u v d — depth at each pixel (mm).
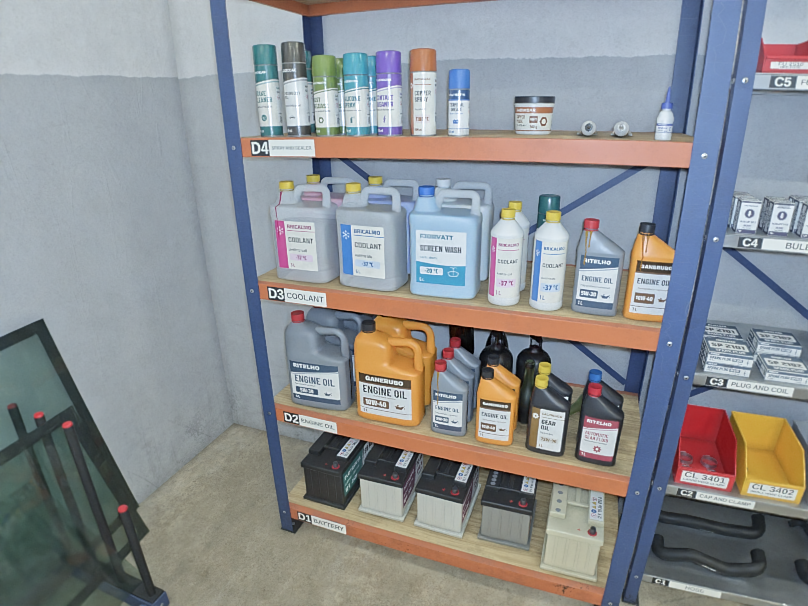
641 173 1470
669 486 1355
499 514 1608
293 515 1822
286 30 1699
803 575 1409
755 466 1400
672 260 1114
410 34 1562
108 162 1685
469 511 1771
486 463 1425
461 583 1637
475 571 1596
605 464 1344
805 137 1285
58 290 1570
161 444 2072
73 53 1507
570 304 1291
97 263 1695
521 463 1383
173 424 2127
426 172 1706
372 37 1606
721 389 1607
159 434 2056
